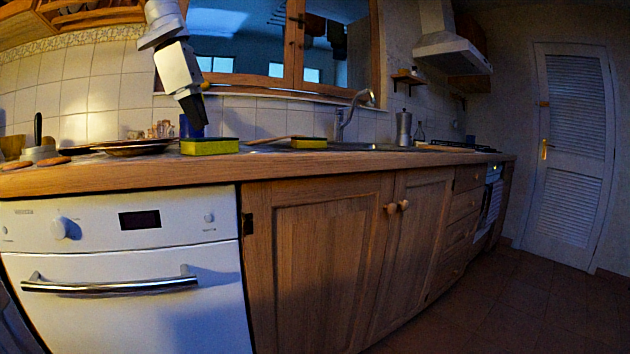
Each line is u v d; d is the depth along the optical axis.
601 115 0.741
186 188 0.381
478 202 1.107
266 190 0.455
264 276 0.484
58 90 0.541
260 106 1.022
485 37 1.663
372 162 0.550
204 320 0.434
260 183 0.446
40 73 0.463
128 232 0.334
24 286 0.167
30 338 0.052
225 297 0.453
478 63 1.271
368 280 0.671
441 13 1.337
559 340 0.474
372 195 0.617
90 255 0.297
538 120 1.366
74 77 0.574
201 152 0.402
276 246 0.496
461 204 0.954
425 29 1.505
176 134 0.862
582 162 0.988
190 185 0.388
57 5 0.302
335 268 0.588
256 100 1.008
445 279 1.057
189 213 0.389
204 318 0.433
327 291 0.591
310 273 0.548
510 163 1.529
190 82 0.356
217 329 0.453
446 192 0.841
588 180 0.940
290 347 0.569
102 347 0.301
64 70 0.537
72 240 0.272
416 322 1.014
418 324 0.995
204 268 0.421
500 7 1.390
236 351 0.488
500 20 1.453
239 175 0.397
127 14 0.629
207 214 0.403
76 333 0.266
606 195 0.742
